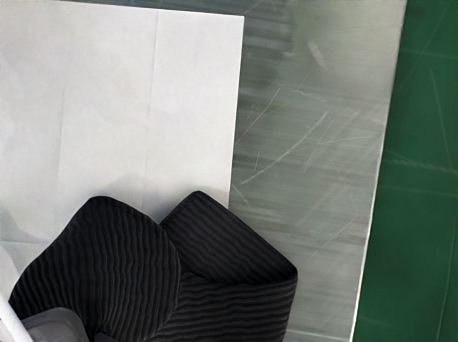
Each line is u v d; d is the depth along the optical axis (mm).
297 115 713
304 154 712
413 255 1530
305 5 715
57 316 494
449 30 1538
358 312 1528
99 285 658
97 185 712
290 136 713
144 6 715
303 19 714
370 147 712
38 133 712
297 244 711
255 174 712
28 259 710
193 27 714
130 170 712
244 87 713
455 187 1533
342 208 711
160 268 687
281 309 693
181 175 712
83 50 714
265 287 692
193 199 702
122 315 667
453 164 1533
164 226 701
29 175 712
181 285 695
